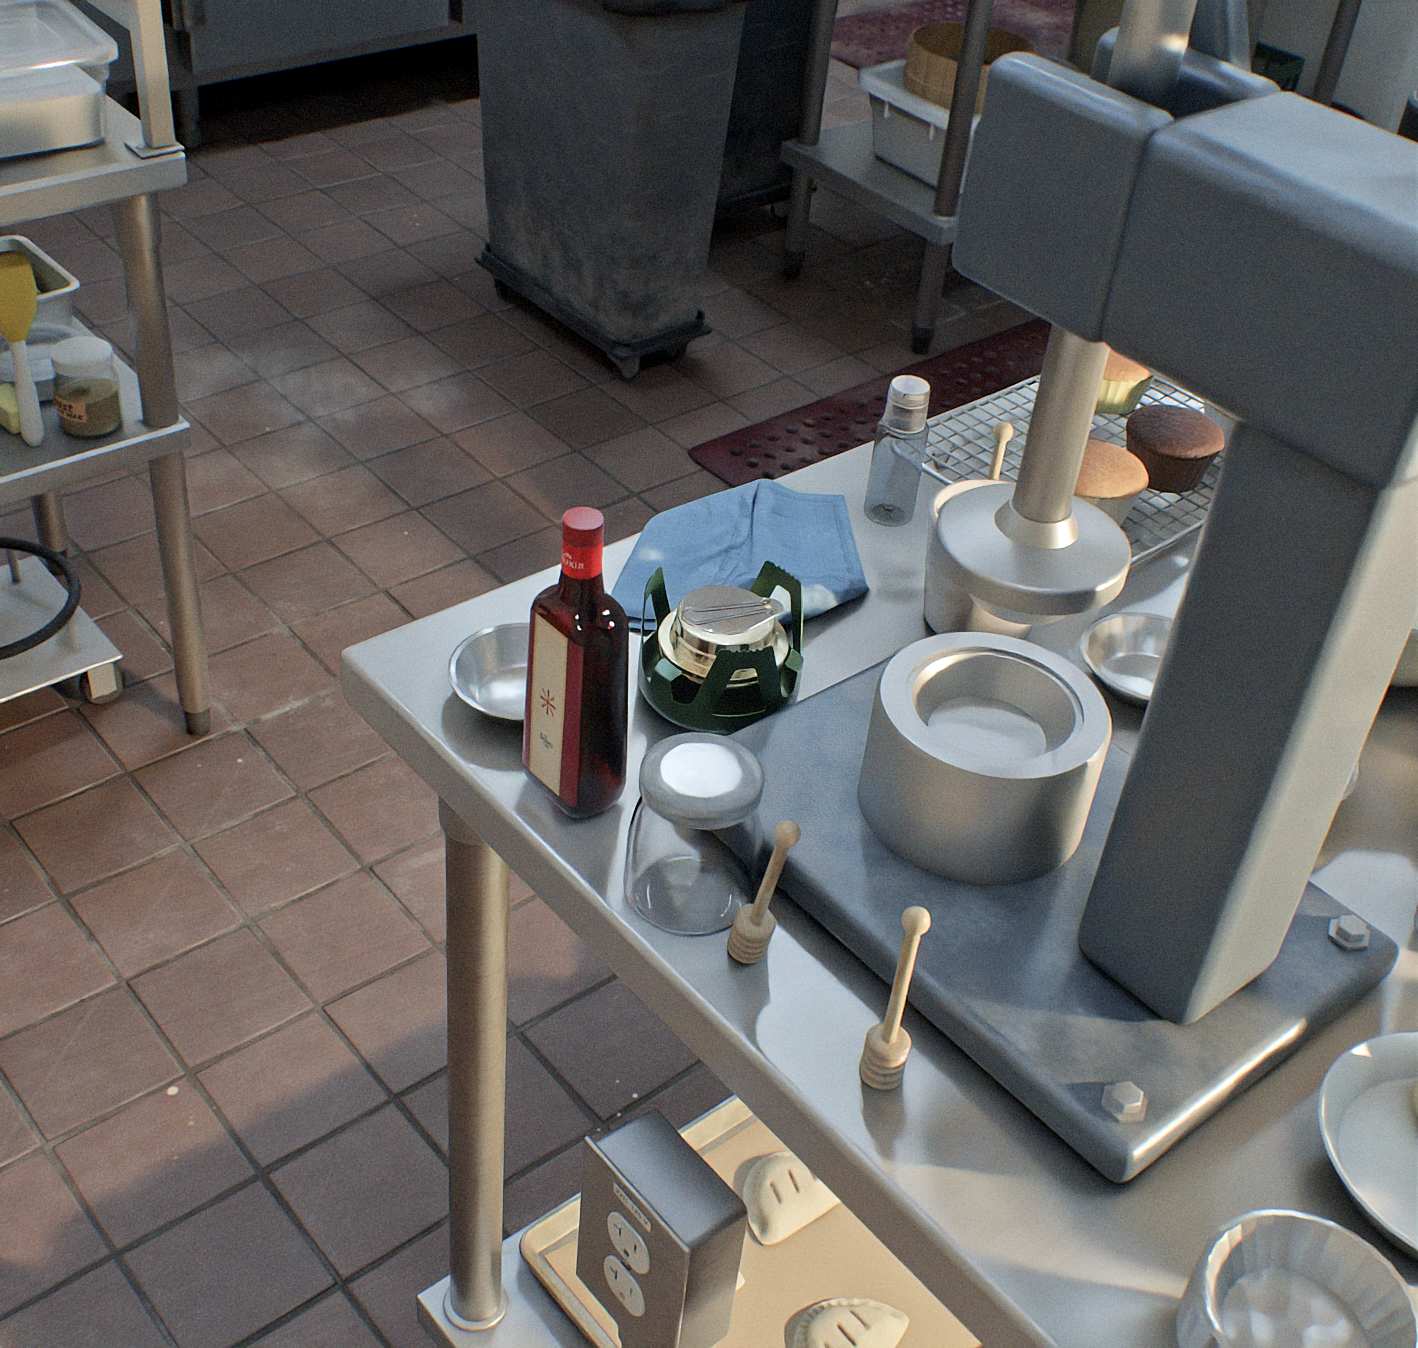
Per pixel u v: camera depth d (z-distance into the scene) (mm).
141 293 1934
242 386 3043
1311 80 3978
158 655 2458
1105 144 673
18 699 2364
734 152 3495
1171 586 1167
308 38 3706
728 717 996
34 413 1964
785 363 3253
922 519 1206
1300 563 677
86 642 2323
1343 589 671
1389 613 705
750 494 1197
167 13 3520
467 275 3429
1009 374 3260
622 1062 1969
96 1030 1947
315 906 2117
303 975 2032
